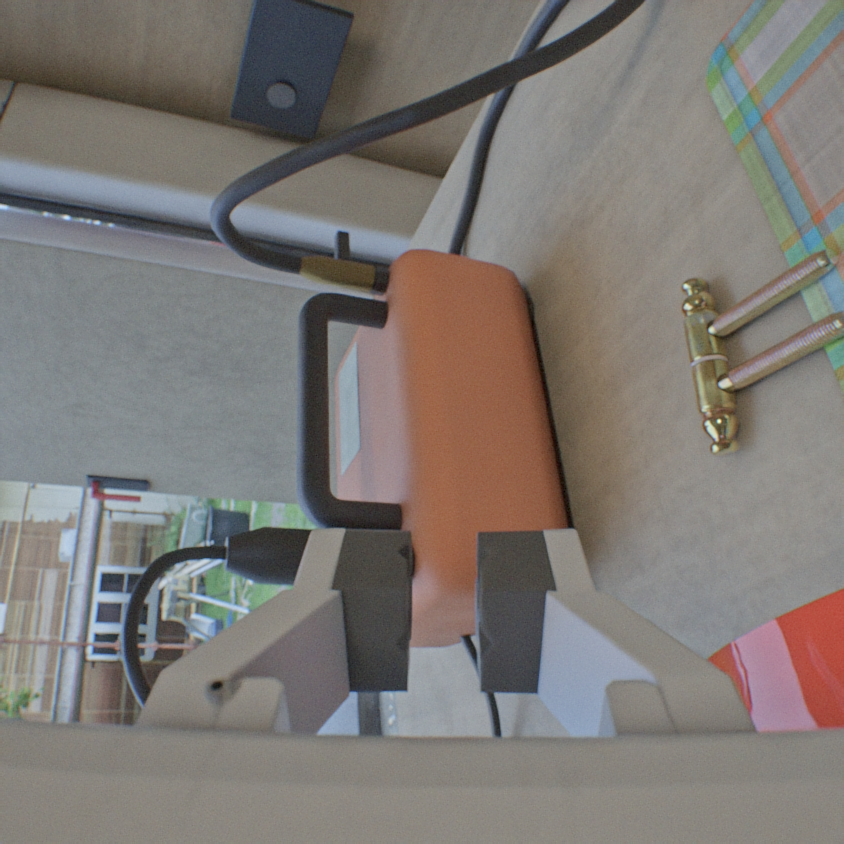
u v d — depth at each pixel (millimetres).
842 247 215
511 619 89
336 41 688
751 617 238
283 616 82
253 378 1071
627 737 56
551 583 88
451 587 301
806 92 232
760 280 251
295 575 283
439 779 51
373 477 367
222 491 1480
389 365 363
